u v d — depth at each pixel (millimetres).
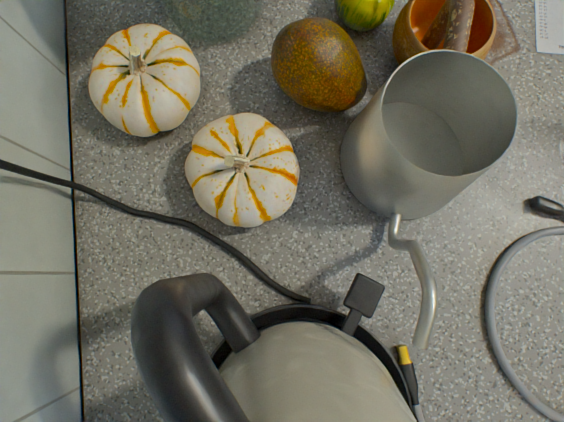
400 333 322
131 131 327
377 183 289
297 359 200
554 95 359
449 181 244
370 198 318
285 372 183
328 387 163
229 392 132
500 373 316
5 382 237
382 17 343
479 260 332
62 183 302
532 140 351
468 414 310
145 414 312
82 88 364
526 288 328
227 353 305
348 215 340
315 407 144
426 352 319
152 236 338
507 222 338
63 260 317
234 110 359
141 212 336
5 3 289
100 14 378
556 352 318
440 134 349
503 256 327
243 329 260
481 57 314
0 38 277
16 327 253
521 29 371
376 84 362
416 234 337
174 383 121
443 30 299
